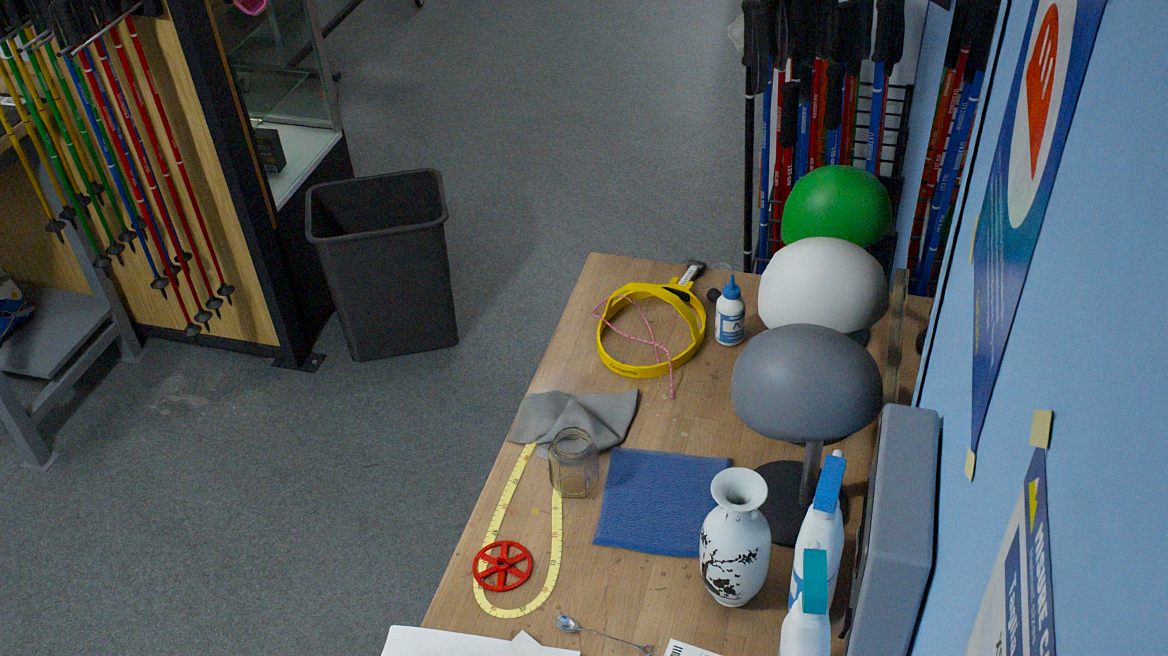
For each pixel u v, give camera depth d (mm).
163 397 3177
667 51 4718
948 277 1132
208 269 3063
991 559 599
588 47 4777
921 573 851
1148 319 361
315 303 3302
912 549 854
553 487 1692
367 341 3202
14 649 2542
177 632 2560
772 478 1673
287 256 3098
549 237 3706
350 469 2931
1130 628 329
